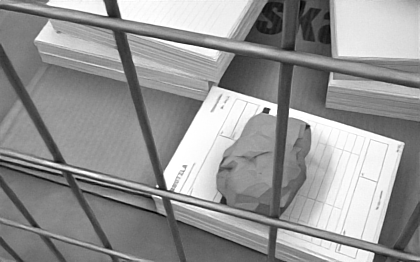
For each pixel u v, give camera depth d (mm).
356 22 581
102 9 613
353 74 134
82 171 238
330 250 468
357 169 514
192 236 542
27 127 617
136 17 602
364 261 461
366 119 598
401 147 528
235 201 456
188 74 598
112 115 620
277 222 218
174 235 272
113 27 148
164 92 636
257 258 525
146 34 146
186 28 587
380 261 508
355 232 477
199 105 622
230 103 571
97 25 149
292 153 463
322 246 471
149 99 632
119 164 580
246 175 455
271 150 458
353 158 522
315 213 490
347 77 577
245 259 525
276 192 203
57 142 602
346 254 465
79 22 150
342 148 529
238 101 572
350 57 553
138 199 563
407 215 526
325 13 700
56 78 659
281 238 477
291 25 132
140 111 186
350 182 506
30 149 598
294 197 500
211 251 532
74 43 637
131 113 621
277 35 681
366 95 577
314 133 542
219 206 224
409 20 579
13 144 603
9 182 592
